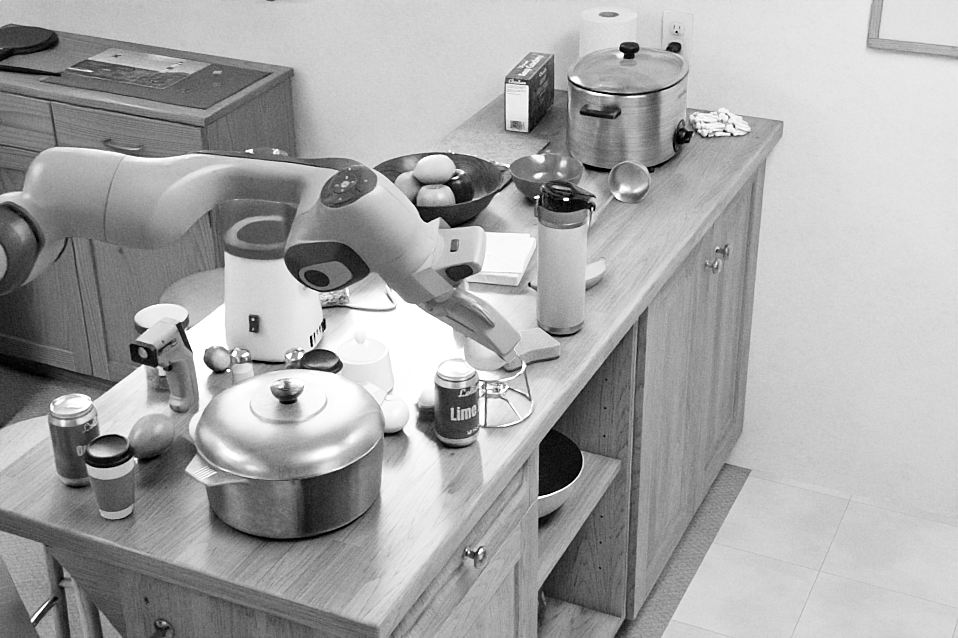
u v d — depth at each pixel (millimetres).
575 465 2742
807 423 3645
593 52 3193
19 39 3994
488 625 2289
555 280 2412
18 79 3772
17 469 2147
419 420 2243
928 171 3241
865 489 3655
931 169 3236
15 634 2026
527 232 2830
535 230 2838
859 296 3438
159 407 2289
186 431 2227
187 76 3773
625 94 2978
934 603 3309
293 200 1877
